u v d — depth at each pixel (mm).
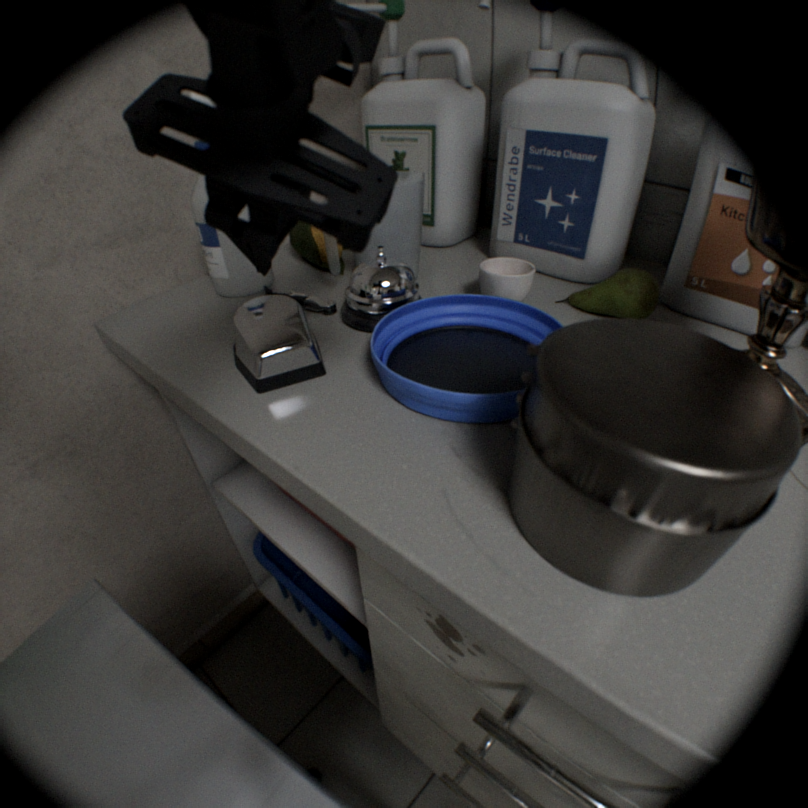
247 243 263
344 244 222
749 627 194
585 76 485
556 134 434
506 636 217
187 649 999
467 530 259
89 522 677
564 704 265
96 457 642
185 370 426
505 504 272
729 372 196
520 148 472
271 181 198
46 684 208
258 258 279
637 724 176
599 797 228
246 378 401
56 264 488
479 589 230
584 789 233
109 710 199
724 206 356
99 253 522
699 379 193
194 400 387
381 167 210
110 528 713
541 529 229
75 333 543
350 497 285
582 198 455
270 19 136
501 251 569
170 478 768
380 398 366
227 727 193
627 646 198
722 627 197
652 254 560
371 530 266
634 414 177
